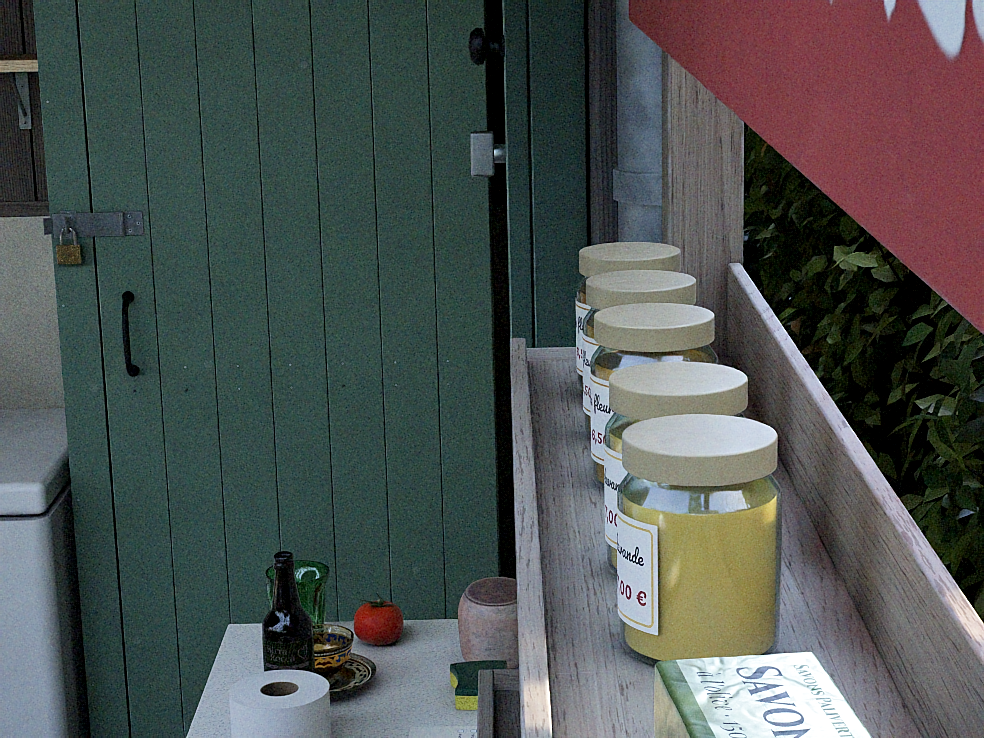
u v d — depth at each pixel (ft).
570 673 2.799
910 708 2.618
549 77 5.709
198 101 10.546
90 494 11.065
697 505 2.780
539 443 3.991
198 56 10.487
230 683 7.949
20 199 12.346
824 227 8.222
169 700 11.357
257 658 8.207
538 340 5.894
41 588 10.851
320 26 10.449
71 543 11.331
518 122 5.753
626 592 2.822
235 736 6.996
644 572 2.777
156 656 11.293
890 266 7.031
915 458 6.723
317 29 10.452
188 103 10.546
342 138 10.589
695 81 4.555
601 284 3.926
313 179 10.642
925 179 1.464
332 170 10.630
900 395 6.915
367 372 10.895
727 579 2.754
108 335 10.848
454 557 11.148
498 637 7.936
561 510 3.548
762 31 2.354
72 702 11.261
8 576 10.828
